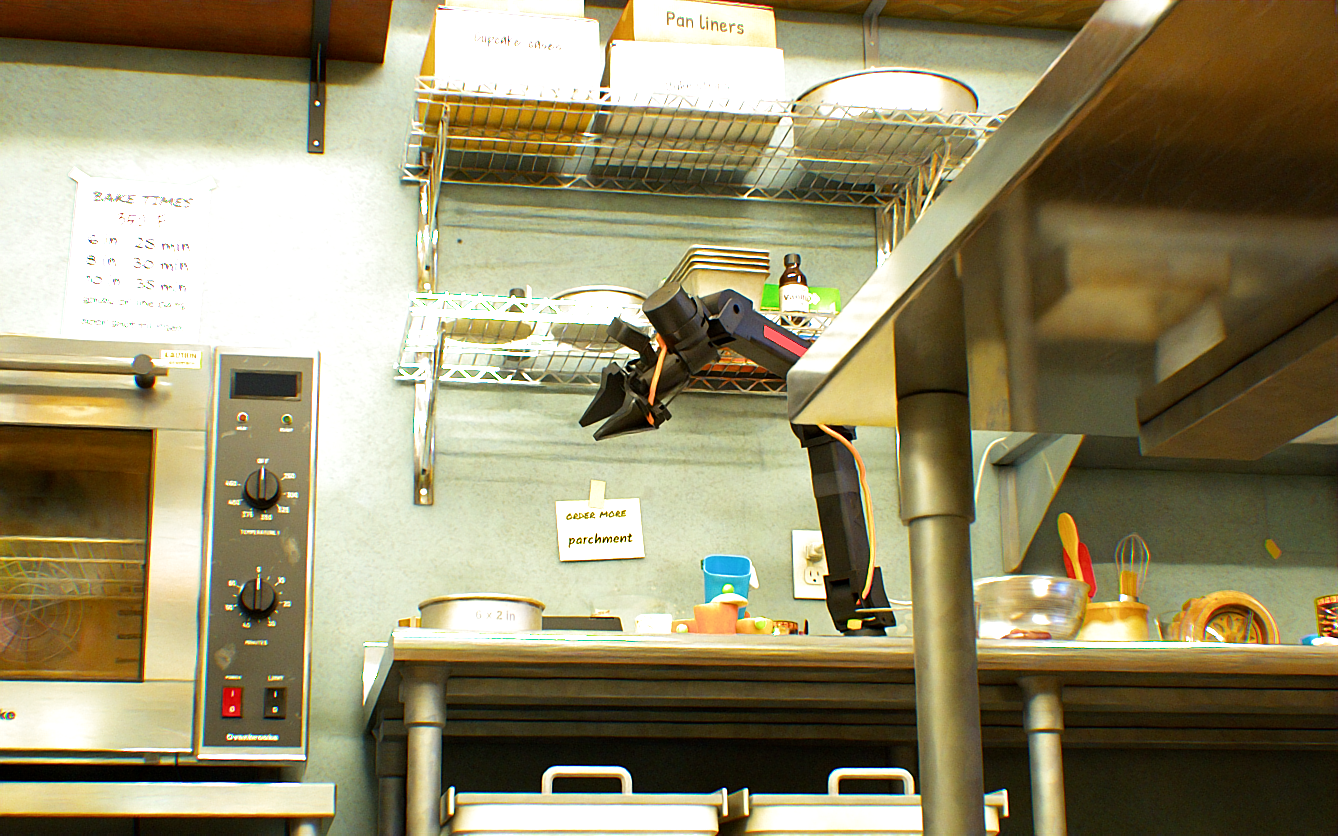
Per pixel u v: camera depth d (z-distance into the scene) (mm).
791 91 3649
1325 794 3492
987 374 1358
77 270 3322
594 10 3618
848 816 2557
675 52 3289
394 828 3082
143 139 3403
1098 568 3522
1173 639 3205
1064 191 1046
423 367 3378
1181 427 1419
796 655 2572
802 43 3677
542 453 3391
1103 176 1028
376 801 3195
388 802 3091
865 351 1305
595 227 3512
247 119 3445
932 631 1358
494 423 3389
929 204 3642
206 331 3338
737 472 3445
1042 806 2639
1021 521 3453
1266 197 1058
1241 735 3245
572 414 3418
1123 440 3385
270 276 3382
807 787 3328
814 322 3456
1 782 2445
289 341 3360
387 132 3486
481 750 3246
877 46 3699
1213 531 3580
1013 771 3400
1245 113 955
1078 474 3560
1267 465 3561
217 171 3412
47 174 3357
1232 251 1135
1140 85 924
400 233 3444
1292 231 1106
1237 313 1241
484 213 3481
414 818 2487
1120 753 3443
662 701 2684
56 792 2452
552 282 3471
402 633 2488
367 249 3426
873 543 2912
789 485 3456
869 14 3703
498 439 3383
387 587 3285
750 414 3476
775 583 3407
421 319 3411
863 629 2905
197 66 3453
